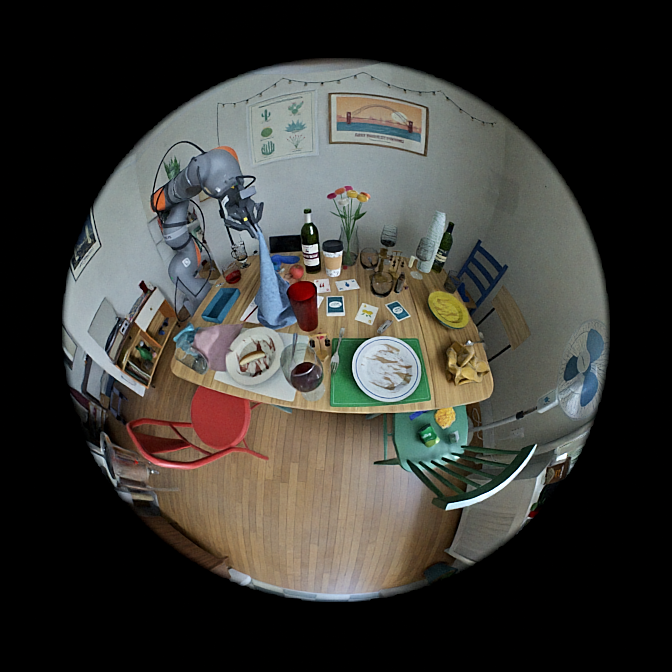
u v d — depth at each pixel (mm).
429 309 588
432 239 619
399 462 528
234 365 455
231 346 491
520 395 573
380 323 575
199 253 661
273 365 458
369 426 1009
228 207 296
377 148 597
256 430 970
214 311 621
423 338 543
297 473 806
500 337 882
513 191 366
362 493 715
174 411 935
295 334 539
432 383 445
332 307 602
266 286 455
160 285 1273
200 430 559
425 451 534
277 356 476
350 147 614
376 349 496
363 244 1259
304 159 696
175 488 416
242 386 434
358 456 885
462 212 838
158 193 190
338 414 1065
